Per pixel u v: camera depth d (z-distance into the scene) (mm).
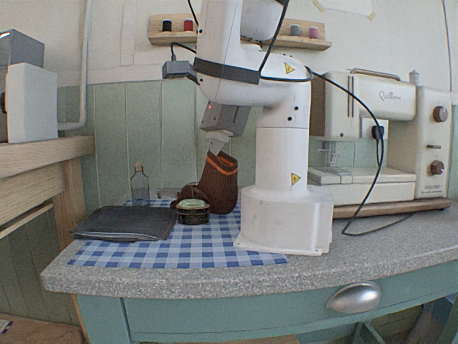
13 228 471
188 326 353
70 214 666
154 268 327
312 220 354
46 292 808
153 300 341
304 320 370
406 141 539
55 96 509
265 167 387
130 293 299
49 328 725
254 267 335
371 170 563
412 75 552
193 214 478
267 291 315
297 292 359
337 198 496
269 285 314
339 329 902
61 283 289
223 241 415
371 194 502
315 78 507
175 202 504
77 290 293
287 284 316
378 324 974
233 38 294
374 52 768
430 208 511
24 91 392
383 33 758
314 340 899
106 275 301
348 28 747
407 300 395
